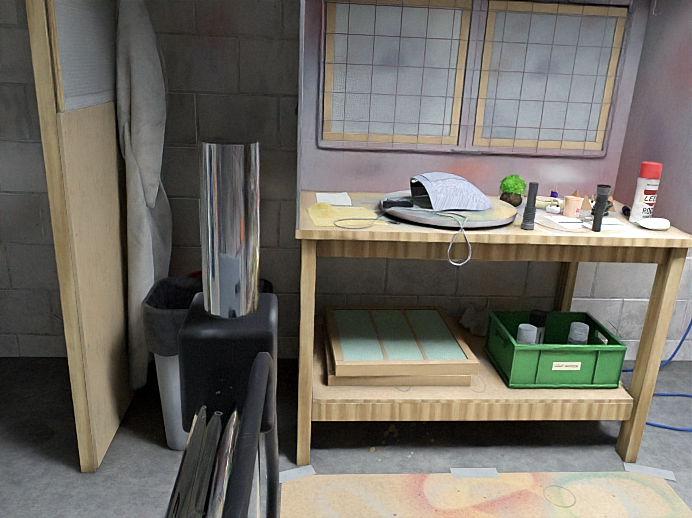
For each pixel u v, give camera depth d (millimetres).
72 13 1651
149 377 2499
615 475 2023
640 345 2014
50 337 2593
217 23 2228
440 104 2148
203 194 290
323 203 1904
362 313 2413
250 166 286
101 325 1920
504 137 2206
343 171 2194
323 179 2198
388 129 2165
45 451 2014
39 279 2504
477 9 2043
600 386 2086
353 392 2000
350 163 2186
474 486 1938
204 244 298
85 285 1767
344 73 2089
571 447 2169
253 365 262
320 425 2228
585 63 2136
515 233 1768
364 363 2009
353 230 1720
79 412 1848
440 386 2063
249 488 195
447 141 2190
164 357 1899
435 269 2619
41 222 2427
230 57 2271
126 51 1938
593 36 2108
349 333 2232
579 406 2034
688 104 1866
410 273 2616
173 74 2276
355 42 2057
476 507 1847
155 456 2015
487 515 1816
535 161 2234
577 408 2036
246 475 197
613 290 2716
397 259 2591
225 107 2330
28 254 2465
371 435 2183
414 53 2082
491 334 2285
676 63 1929
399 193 2084
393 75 2101
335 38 2051
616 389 2098
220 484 222
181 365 296
